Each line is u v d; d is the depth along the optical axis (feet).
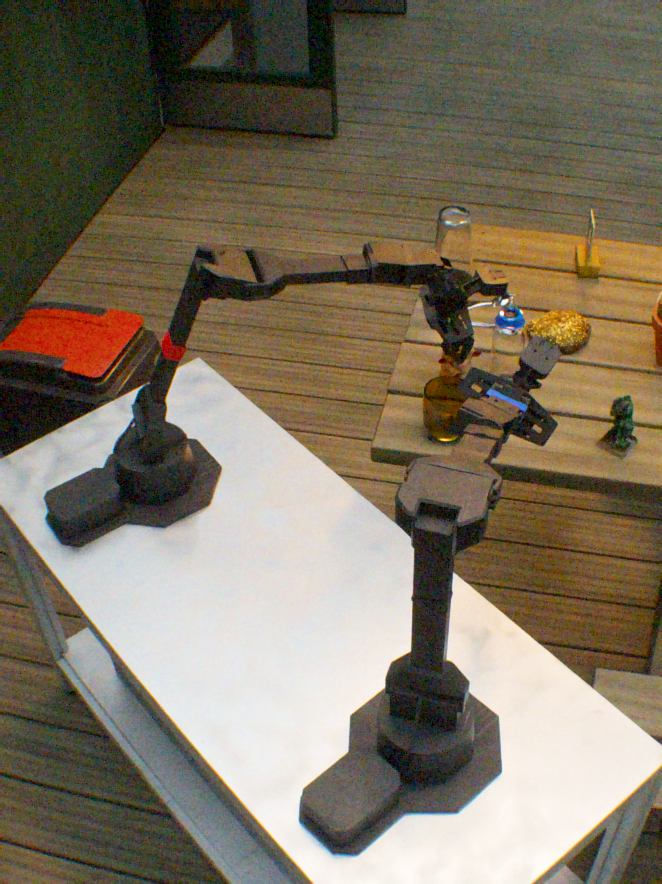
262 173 12.711
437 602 3.794
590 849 6.425
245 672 4.818
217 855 5.929
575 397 5.847
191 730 4.586
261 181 12.561
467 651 4.909
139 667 4.829
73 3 10.640
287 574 5.248
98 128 11.800
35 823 6.514
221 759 4.481
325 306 10.637
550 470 5.437
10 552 6.129
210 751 4.509
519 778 4.417
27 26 9.812
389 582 5.212
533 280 6.682
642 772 4.426
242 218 11.920
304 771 4.444
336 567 5.282
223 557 5.327
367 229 11.718
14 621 7.728
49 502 5.357
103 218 11.991
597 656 7.527
